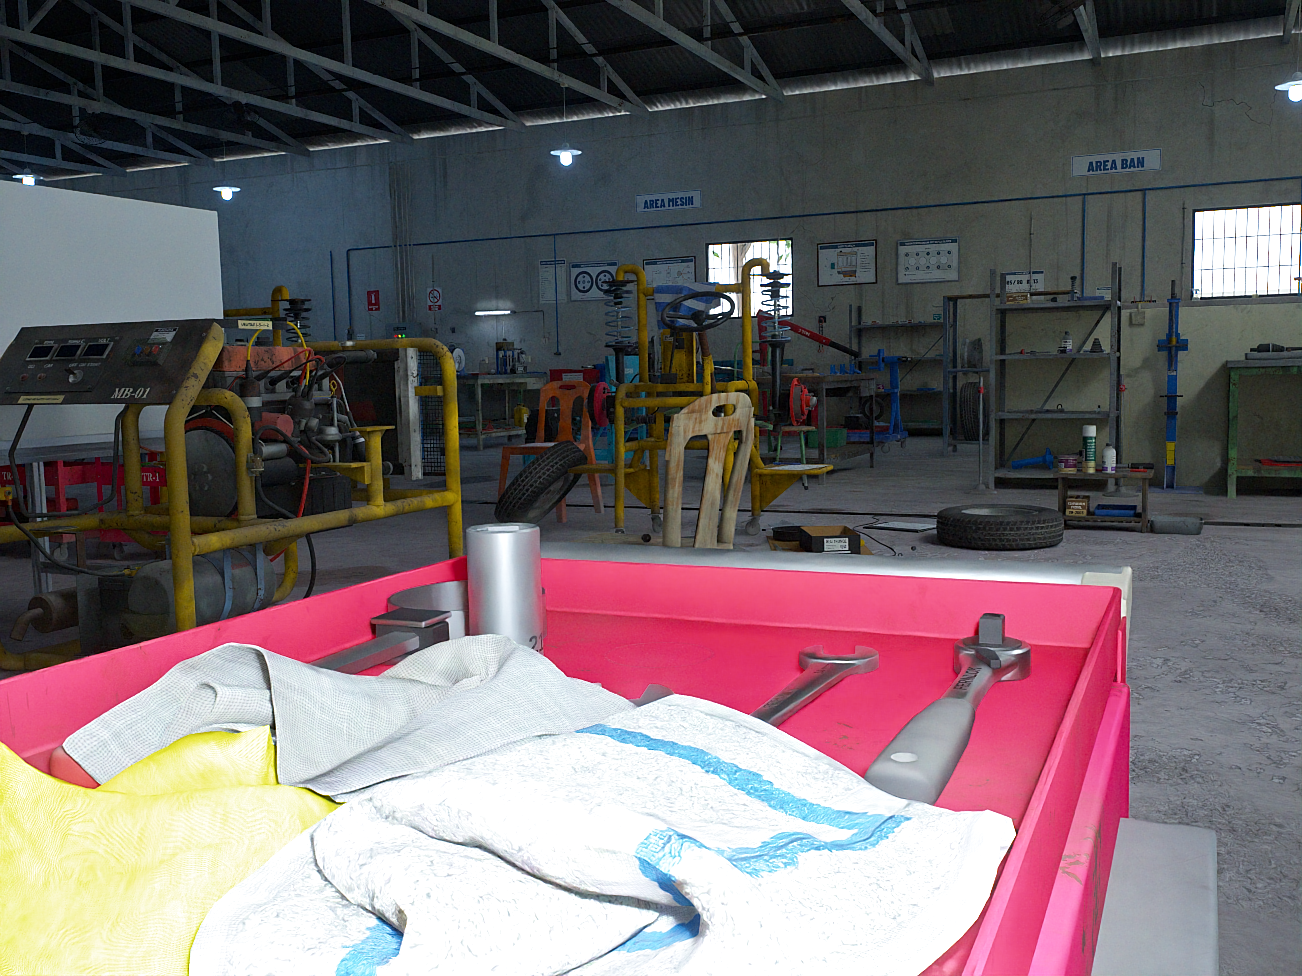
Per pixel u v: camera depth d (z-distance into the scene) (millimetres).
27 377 3079
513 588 481
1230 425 7569
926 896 247
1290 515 6738
